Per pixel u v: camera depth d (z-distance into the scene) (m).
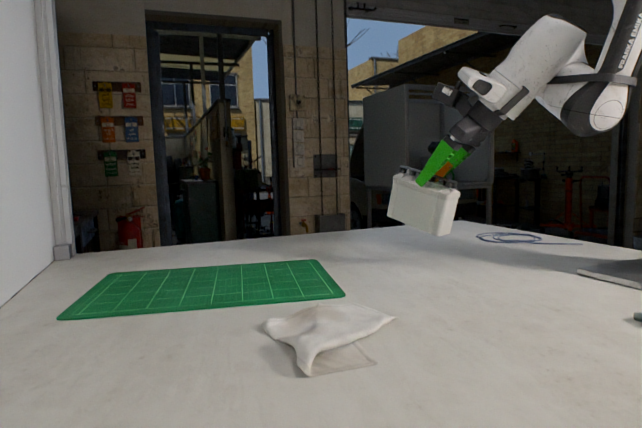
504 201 7.833
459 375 0.446
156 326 0.614
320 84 3.181
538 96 0.799
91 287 0.831
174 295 0.754
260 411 0.392
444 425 0.362
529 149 7.221
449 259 0.977
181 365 0.489
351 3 3.356
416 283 0.793
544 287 0.740
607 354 0.479
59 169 1.114
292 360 0.495
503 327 0.570
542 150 6.977
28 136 0.951
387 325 0.592
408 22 3.537
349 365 0.475
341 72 3.229
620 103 0.682
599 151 6.064
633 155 4.515
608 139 5.927
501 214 7.924
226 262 1.019
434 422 0.367
